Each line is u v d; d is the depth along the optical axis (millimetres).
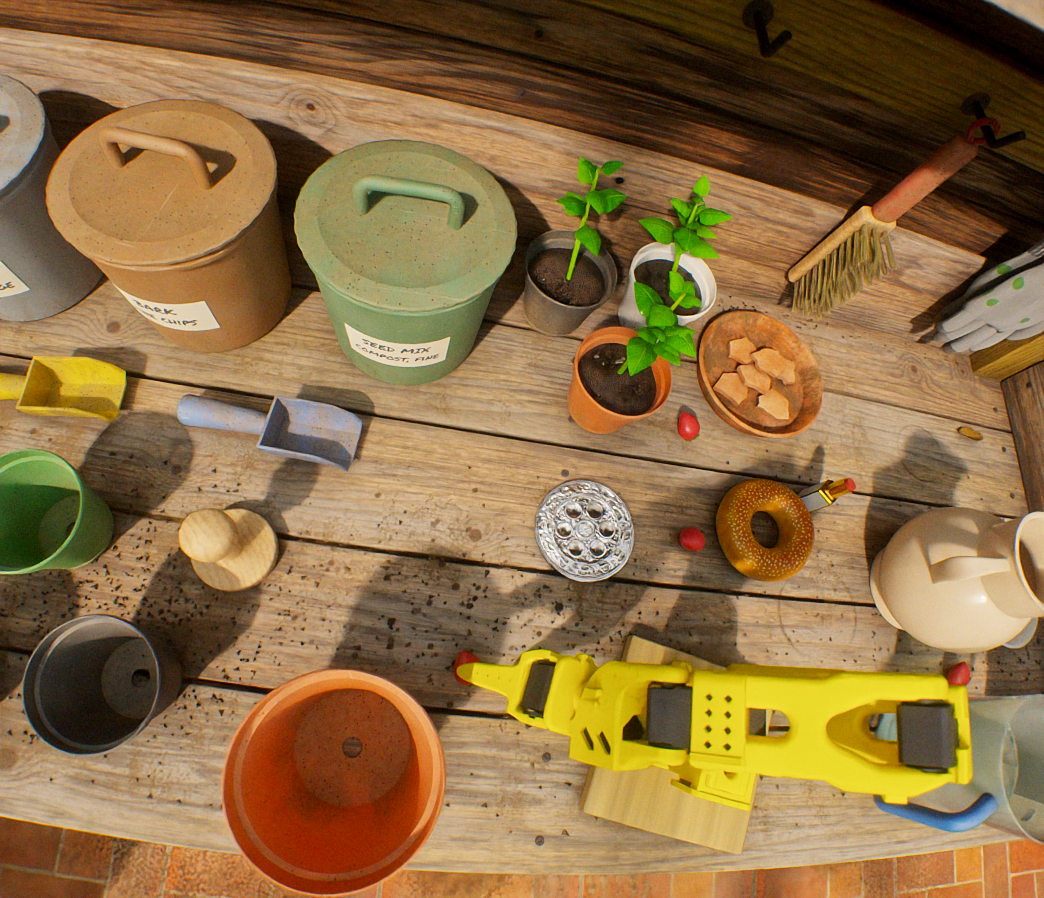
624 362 511
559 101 477
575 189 529
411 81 470
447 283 392
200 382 487
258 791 330
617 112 482
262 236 412
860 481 599
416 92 480
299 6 410
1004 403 699
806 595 537
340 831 356
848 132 468
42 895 939
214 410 454
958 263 553
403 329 416
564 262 536
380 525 477
